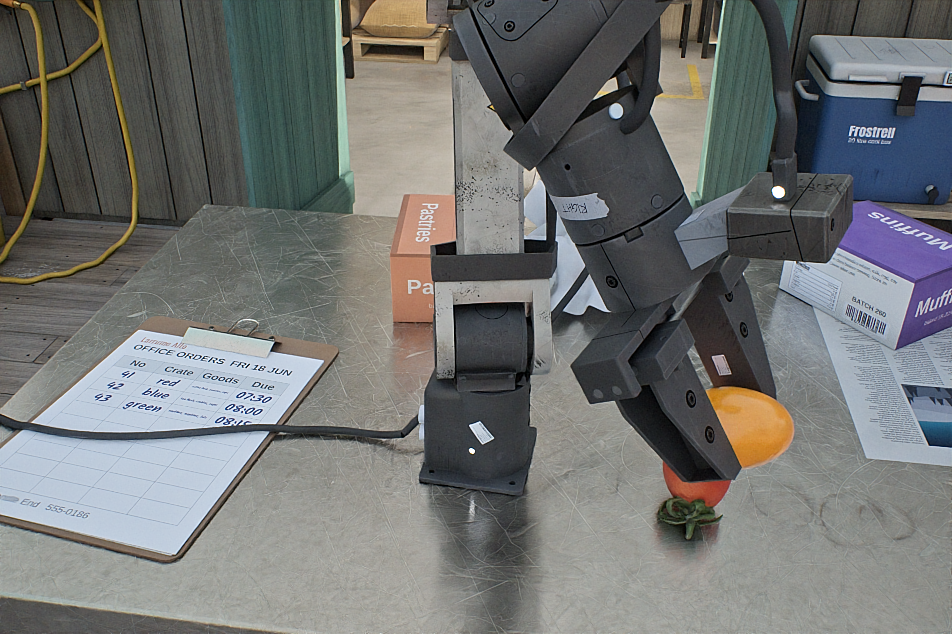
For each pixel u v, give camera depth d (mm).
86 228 3196
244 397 860
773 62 347
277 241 1161
